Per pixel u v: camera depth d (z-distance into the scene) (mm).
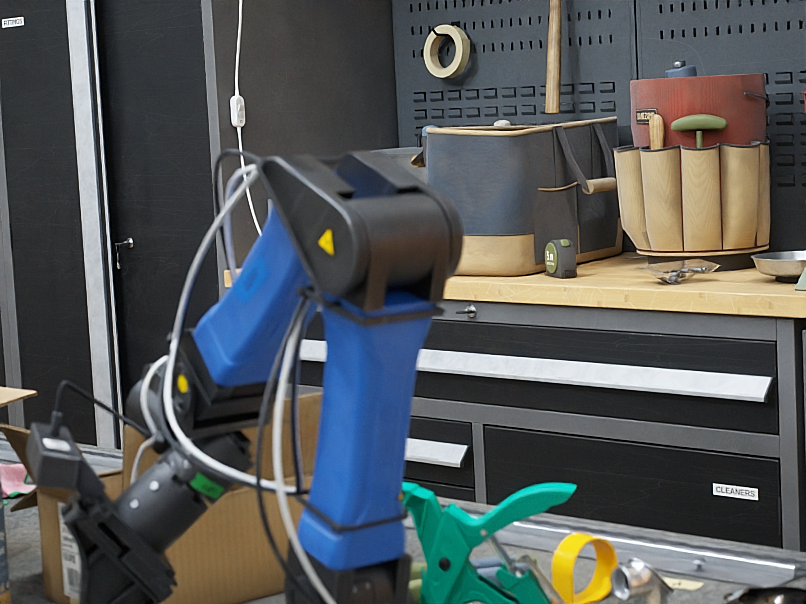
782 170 3396
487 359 3247
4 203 4270
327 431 1268
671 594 1655
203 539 1736
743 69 3429
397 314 1217
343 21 3943
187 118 3771
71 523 1408
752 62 3414
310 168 1240
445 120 3972
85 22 3964
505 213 3267
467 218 3320
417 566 1787
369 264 1189
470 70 3905
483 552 1919
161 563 1418
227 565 1754
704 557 1818
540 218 3307
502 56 3838
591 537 1706
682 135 3162
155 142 3854
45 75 4101
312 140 3892
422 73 4003
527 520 2008
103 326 4038
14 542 2074
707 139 3155
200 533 1733
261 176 1247
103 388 4054
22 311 4272
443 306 3324
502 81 3846
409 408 1258
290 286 1295
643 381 2997
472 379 3296
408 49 4024
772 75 3387
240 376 1368
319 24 3893
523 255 3283
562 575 1698
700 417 2955
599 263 3466
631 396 3048
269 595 1787
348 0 3952
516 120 3831
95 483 1423
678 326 2963
